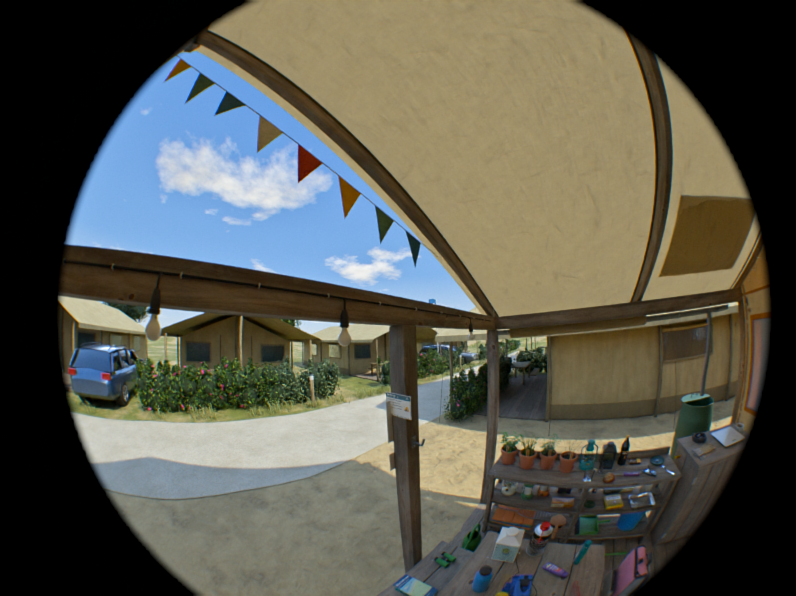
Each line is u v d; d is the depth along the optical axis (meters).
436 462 2.738
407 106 0.615
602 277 1.169
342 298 0.665
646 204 0.571
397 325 0.927
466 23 0.215
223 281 0.382
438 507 1.706
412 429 0.876
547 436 2.987
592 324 1.400
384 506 1.735
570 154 0.591
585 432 2.687
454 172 0.888
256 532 0.895
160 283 0.247
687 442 0.453
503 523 1.165
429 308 1.067
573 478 0.966
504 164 0.769
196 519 0.609
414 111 0.634
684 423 0.698
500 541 0.551
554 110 0.448
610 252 0.958
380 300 0.813
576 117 0.428
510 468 1.344
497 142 0.681
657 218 0.546
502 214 1.034
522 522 1.084
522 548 0.549
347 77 0.485
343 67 0.436
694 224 0.393
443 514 1.581
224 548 0.501
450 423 4.344
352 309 0.707
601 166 0.562
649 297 1.100
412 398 0.899
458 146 0.752
